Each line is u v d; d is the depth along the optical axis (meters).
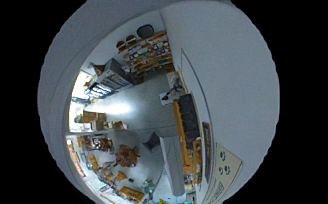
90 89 3.121
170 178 0.645
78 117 2.410
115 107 4.413
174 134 3.011
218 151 0.531
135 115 3.804
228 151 0.345
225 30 0.158
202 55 0.622
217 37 0.269
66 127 1.019
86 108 6.327
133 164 2.362
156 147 2.438
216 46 0.339
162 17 1.236
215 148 0.628
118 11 0.125
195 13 0.265
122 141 3.678
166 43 2.305
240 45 0.124
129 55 2.597
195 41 0.609
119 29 1.427
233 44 0.172
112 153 3.665
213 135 0.746
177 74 2.789
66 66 0.127
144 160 3.027
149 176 2.635
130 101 4.116
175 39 1.339
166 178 2.373
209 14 0.158
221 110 0.541
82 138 4.044
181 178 0.610
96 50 1.788
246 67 0.154
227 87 0.395
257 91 0.108
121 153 2.516
